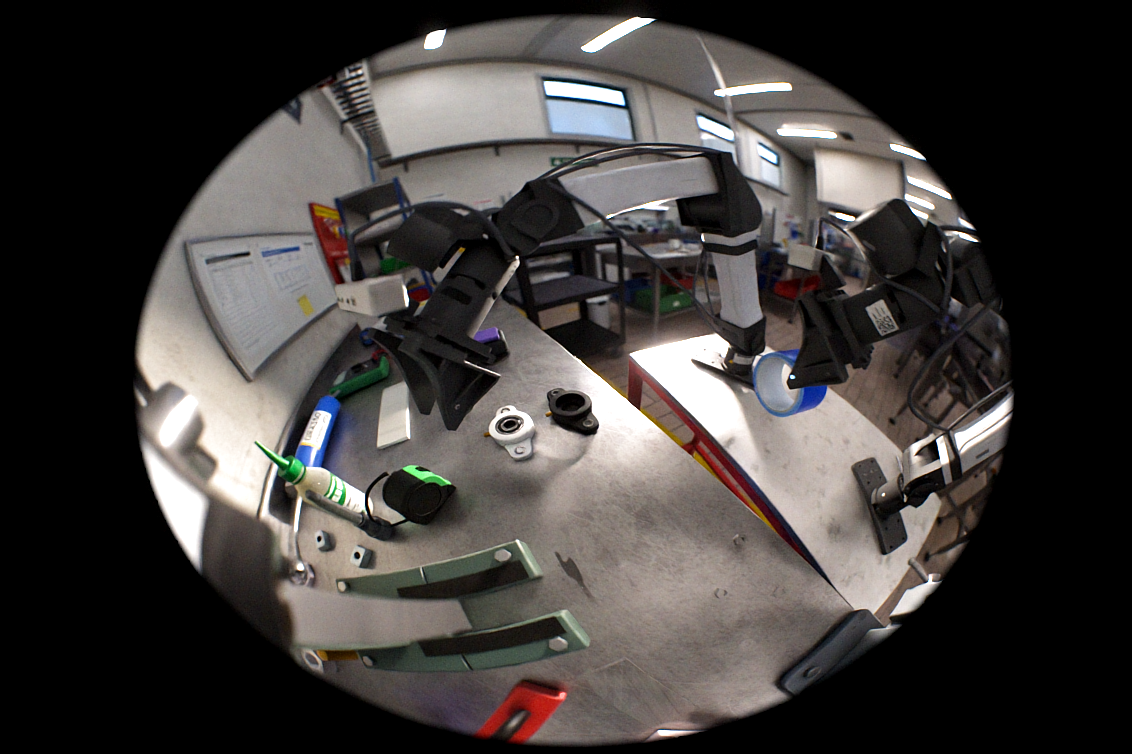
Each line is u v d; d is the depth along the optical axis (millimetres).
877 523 146
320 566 152
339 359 646
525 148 2223
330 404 399
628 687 62
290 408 363
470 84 1027
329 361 578
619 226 3356
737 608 121
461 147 1774
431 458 323
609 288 1550
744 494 955
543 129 2051
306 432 308
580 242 1263
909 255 57
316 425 333
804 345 188
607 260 2171
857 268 4694
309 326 524
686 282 2421
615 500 254
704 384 470
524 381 453
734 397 429
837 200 3084
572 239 1392
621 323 1781
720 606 129
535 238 184
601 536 220
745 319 357
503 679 74
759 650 66
